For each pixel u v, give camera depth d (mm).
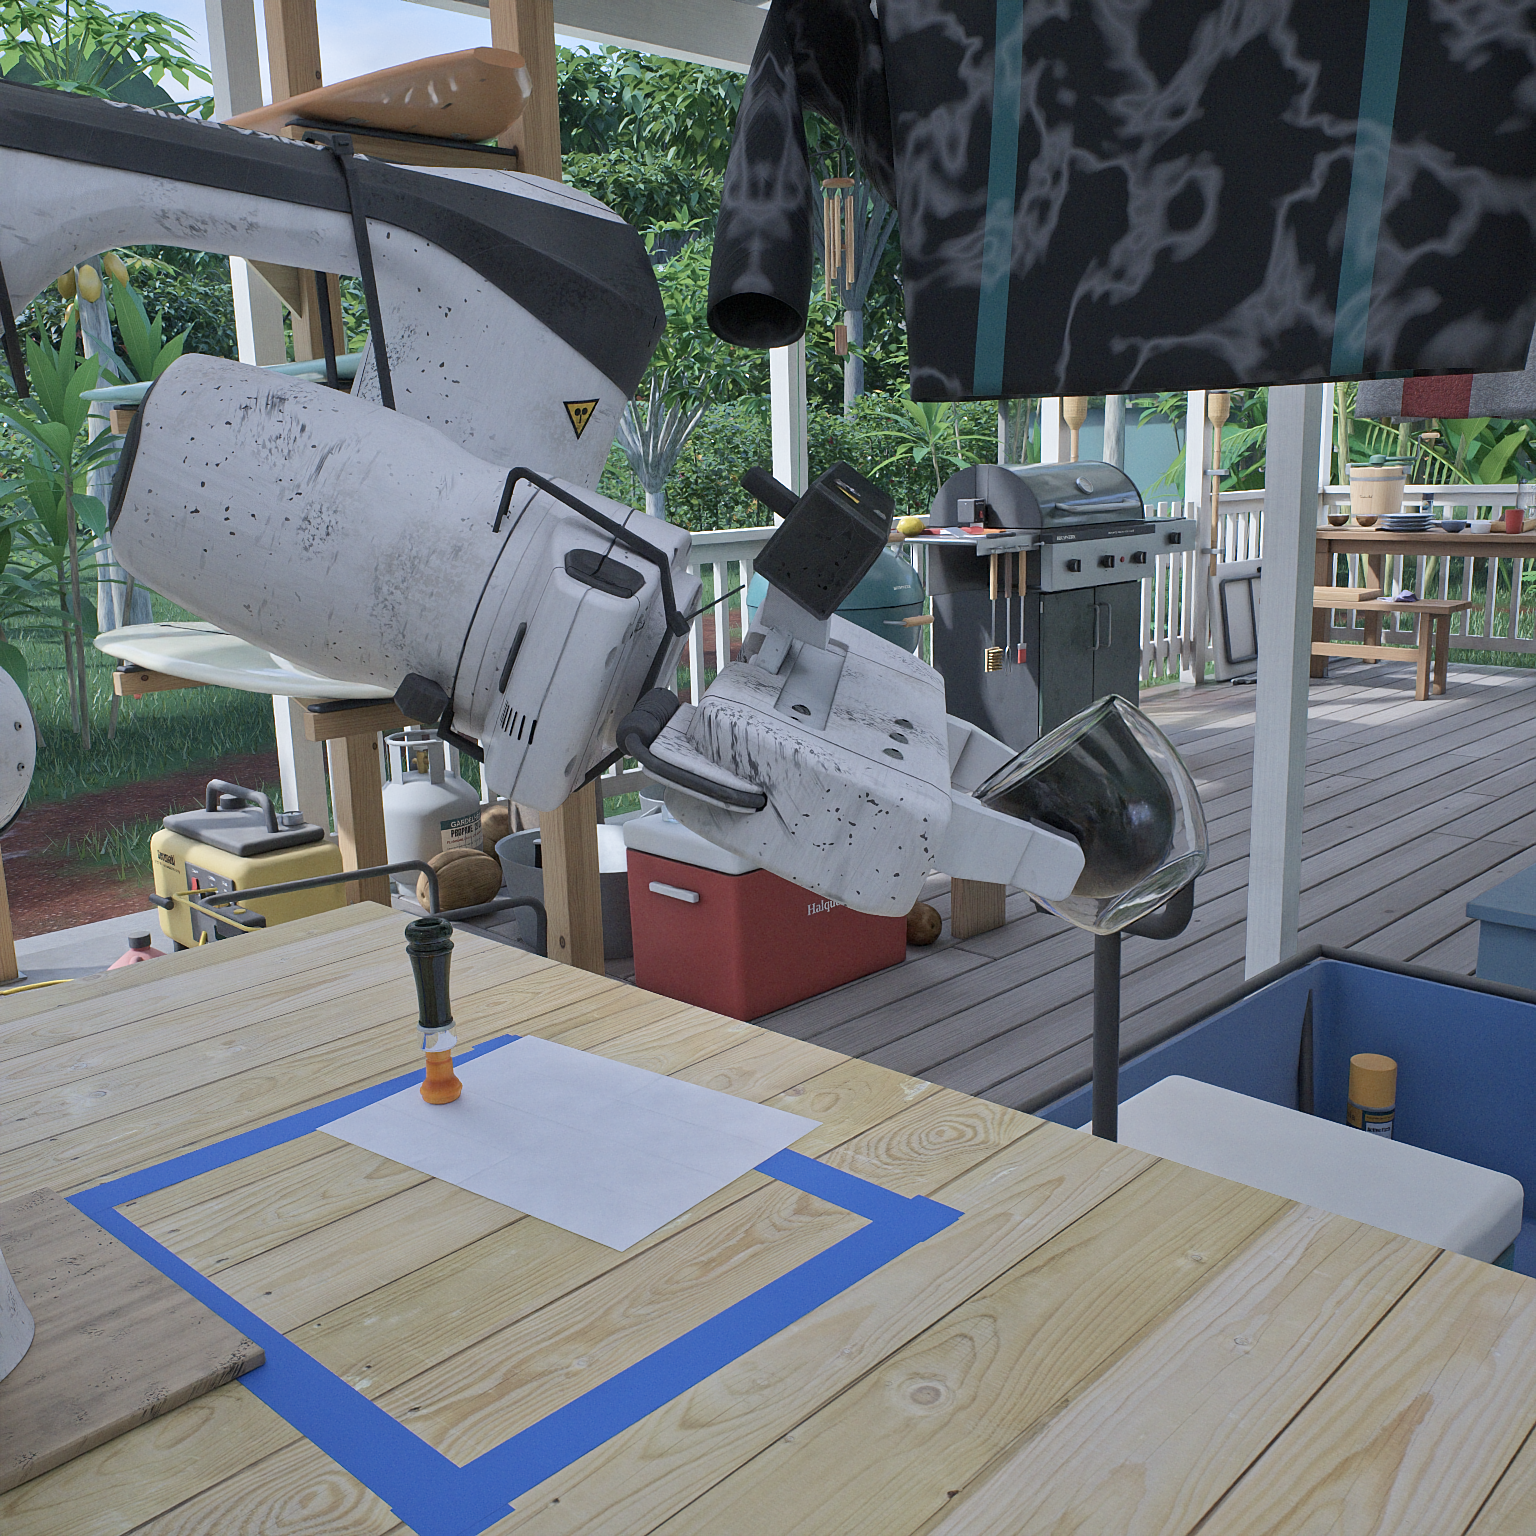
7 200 423
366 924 1538
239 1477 699
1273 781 1999
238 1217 942
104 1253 884
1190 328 1067
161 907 3750
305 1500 682
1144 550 5727
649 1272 864
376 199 476
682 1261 875
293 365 2696
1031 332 1154
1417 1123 1925
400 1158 1014
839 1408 736
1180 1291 829
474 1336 806
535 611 411
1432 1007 1885
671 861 3289
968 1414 729
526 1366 778
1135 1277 844
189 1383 756
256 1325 822
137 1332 802
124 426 3293
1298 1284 833
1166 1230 894
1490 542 7002
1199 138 1047
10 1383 760
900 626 4599
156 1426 738
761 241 1227
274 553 440
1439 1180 1337
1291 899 2037
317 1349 798
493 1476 694
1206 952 3600
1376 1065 1867
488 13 4356
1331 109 977
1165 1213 914
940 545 5308
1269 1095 1912
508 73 2493
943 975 3497
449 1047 1091
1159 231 1076
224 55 3805
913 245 1216
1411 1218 1274
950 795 401
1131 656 5842
